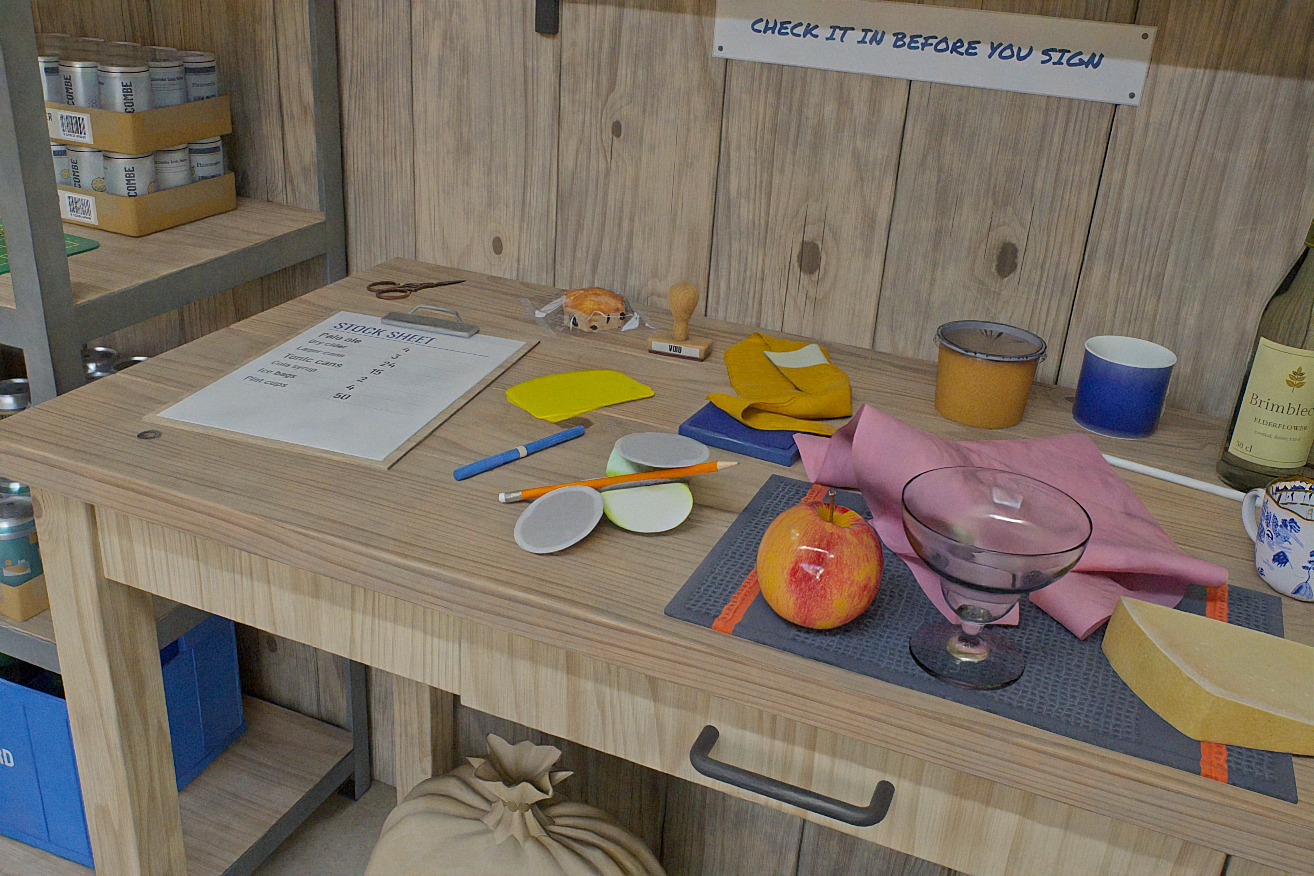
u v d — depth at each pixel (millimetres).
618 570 831
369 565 842
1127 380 1069
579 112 1324
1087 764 676
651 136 1301
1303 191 1075
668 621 778
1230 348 1146
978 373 1073
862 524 758
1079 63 1107
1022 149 1156
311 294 1322
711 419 1044
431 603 832
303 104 1464
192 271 1263
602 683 834
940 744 710
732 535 879
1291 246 1094
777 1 1195
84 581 1015
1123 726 702
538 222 1394
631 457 871
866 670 736
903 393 1162
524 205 1393
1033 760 689
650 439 902
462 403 1067
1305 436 974
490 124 1373
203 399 1038
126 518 979
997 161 1169
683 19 1240
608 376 1145
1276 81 1052
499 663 865
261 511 876
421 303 1317
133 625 1064
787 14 1195
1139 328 1173
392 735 1812
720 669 754
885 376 1201
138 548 987
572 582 814
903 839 780
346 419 1018
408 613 892
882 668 739
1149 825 675
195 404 1028
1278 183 1080
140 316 1209
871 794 777
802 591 739
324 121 1408
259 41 1456
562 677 846
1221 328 1143
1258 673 714
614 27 1273
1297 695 702
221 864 1563
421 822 1316
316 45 1368
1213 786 662
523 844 1303
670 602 792
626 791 1664
